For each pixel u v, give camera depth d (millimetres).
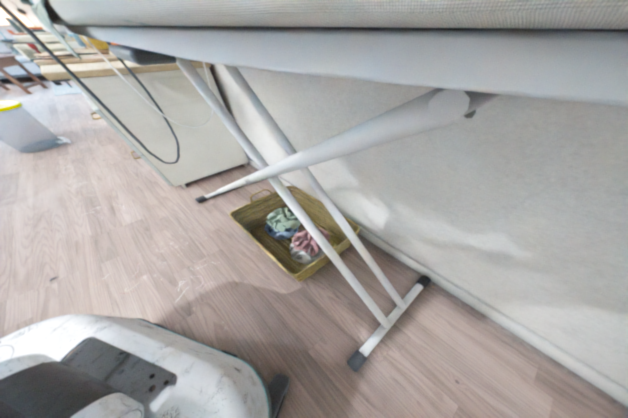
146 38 111
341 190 836
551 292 479
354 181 735
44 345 349
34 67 3297
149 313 687
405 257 804
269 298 728
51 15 273
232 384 320
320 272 807
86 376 278
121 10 75
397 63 51
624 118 257
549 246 417
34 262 831
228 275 794
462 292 695
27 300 716
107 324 381
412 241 725
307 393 539
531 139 331
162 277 786
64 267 815
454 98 90
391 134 134
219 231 965
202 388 309
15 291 740
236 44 69
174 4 55
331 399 531
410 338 637
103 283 765
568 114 287
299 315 685
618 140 271
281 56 64
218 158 1219
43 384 248
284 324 664
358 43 52
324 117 631
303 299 726
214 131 1100
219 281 775
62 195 1160
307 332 647
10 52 3392
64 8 159
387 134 135
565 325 510
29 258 845
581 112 278
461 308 707
